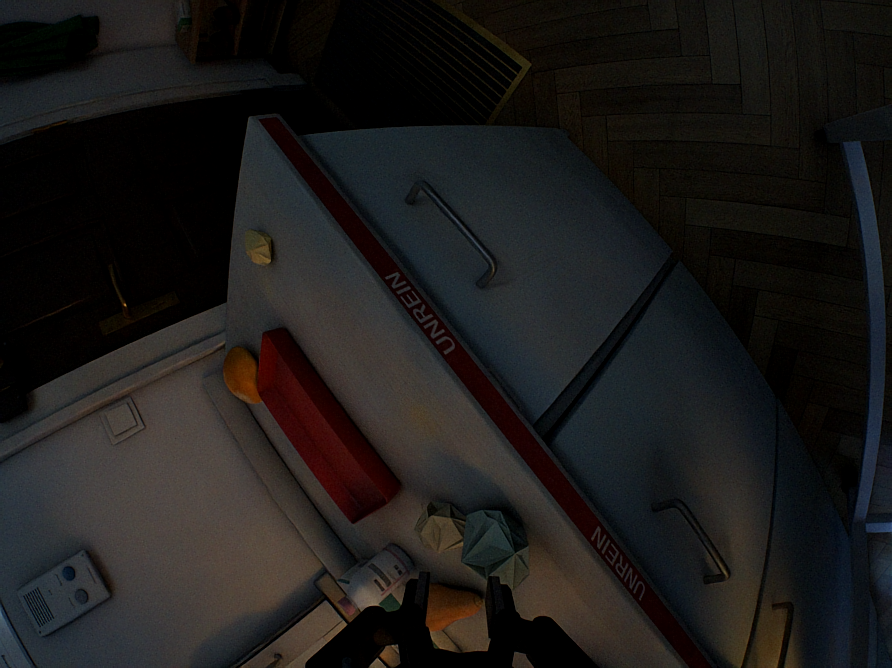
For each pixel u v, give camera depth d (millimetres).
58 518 514
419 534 384
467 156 570
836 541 613
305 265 398
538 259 505
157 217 944
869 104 456
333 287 377
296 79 1569
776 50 554
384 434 424
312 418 549
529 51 945
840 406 719
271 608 637
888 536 645
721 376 623
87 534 533
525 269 478
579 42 849
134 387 705
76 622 437
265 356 528
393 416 395
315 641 619
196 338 830
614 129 900
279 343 472
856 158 427
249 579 649
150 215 936
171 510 644
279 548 709
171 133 1121
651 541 347
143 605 524
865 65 425
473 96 1121
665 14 679
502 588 212
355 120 1491
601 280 561
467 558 309
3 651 319
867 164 512
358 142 463
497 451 310
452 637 592
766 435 619
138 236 889
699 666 265
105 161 936
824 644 405
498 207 528
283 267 434
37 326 660
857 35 406
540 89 980
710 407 544
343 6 1270
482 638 507
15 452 511
